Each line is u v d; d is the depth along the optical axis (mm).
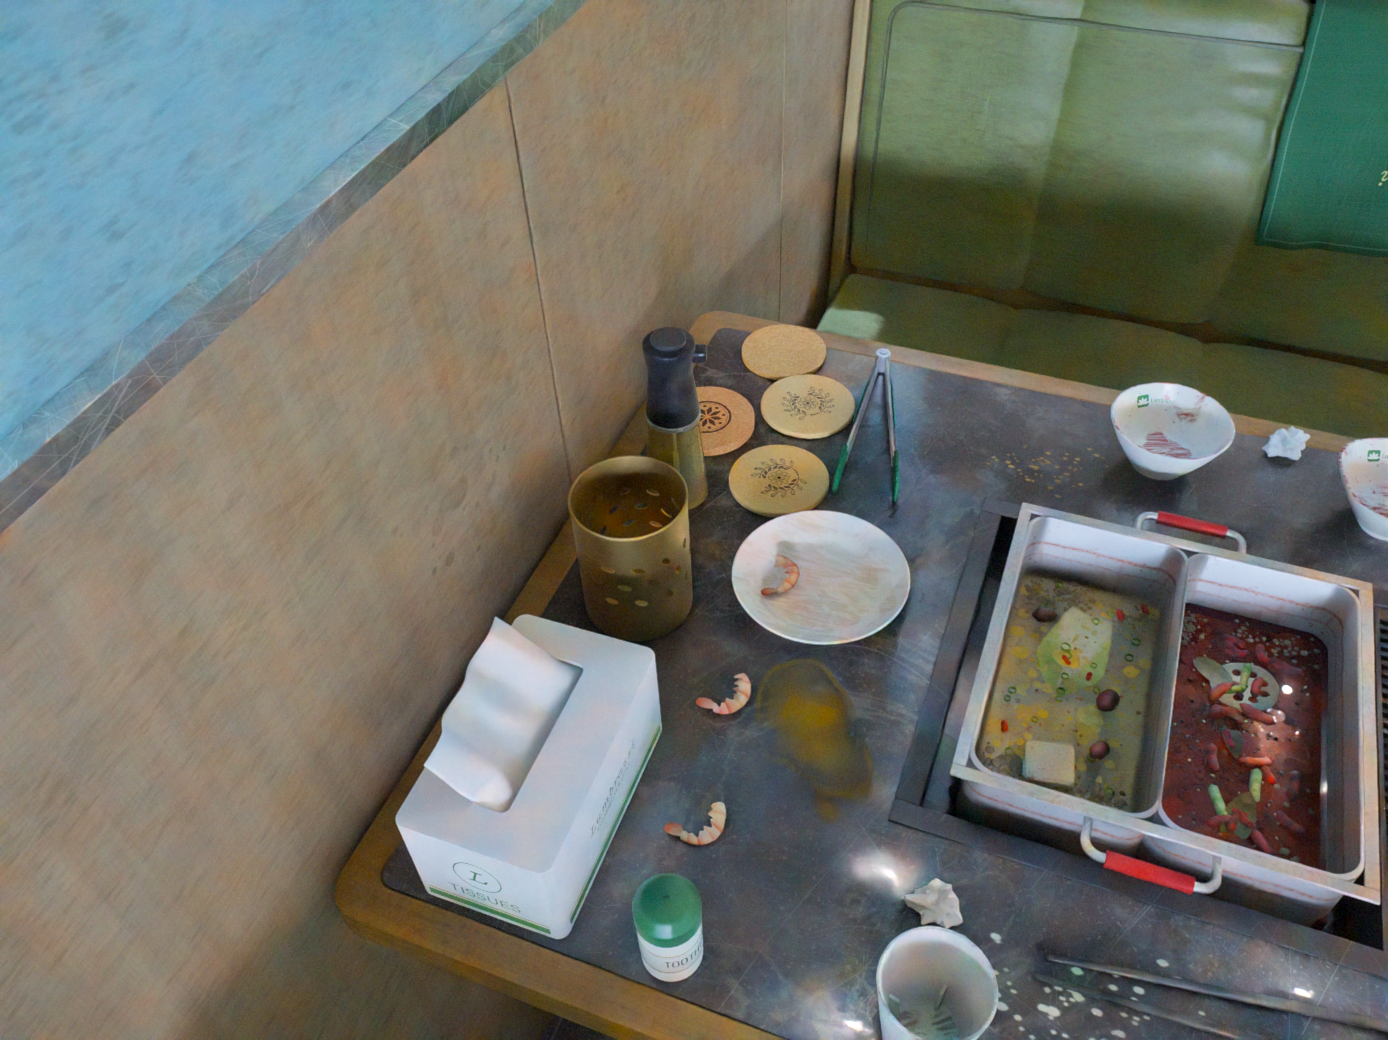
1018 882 834
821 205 1819
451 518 911
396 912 832
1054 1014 767
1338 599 978
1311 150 1572
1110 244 1760
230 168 620
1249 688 977
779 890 835
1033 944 801
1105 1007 770
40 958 602
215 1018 769
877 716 938
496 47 808
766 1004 778
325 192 673
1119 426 1125
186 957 722
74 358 554
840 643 992
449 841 756
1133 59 1590
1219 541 1062
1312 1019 760
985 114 1709
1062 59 1631
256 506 679
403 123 731
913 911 821
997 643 939
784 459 1147
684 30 1118
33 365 533
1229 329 1792
